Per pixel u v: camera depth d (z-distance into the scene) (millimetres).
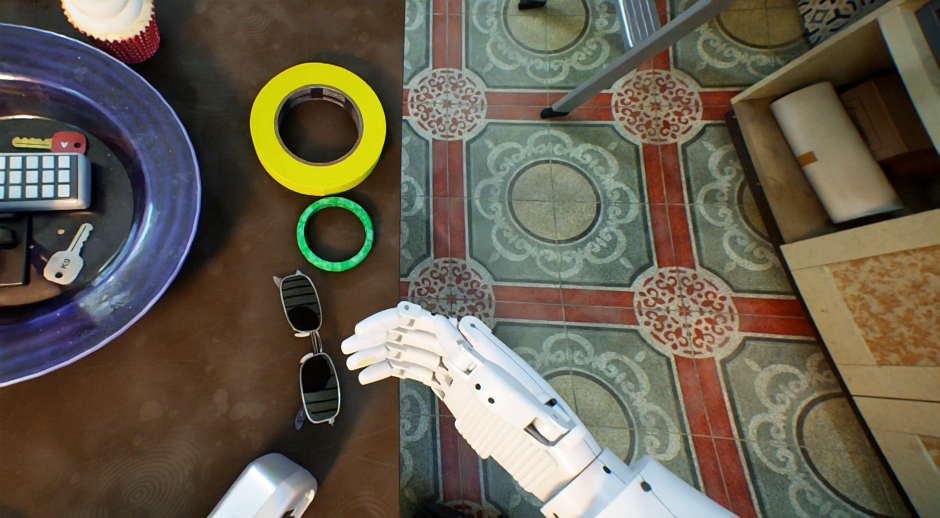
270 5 472
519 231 1453
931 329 1180
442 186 1474
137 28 411
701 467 1324
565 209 1480
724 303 1436
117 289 353
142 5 414
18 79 392
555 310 1399
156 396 378
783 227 1412
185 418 375
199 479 366
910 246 1179
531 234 1453
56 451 365
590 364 1368
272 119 422
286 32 466
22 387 374
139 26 411
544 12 1646
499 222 1456
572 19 1645
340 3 478
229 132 437
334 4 477
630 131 1557
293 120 444
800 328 1432
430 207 1454
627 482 259
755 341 1415
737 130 1546
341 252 416
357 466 374
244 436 374
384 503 370
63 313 348
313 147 439
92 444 368
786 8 1683
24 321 347
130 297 351
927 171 1442
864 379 1290
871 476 1351
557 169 1512
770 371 1397
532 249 1441
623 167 1526
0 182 378
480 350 298
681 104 1588
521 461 292
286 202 424
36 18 449
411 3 1626
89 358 382
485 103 1554
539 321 1388
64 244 388
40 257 384
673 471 1316
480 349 298
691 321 1417
